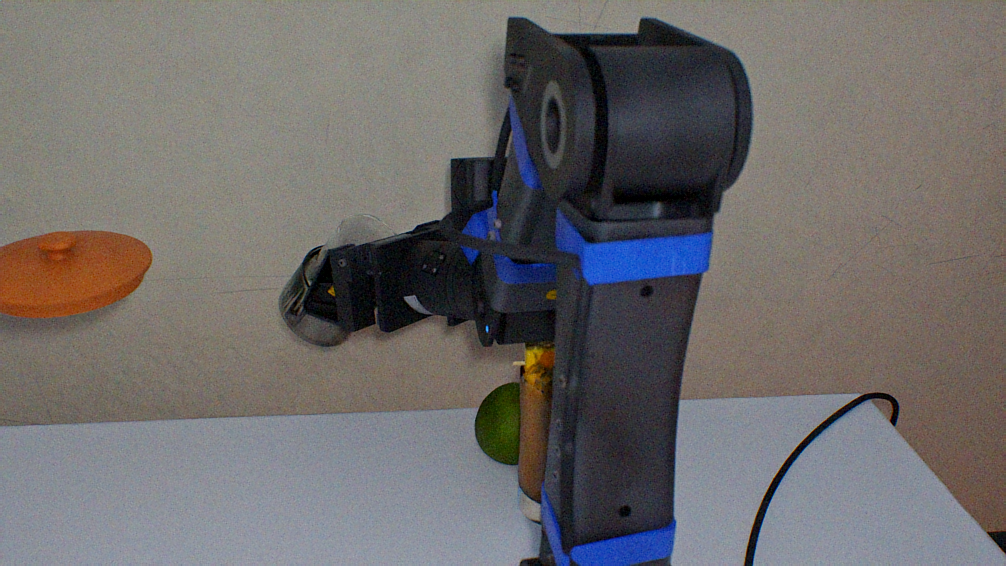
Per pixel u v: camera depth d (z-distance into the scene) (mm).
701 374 1081
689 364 1071
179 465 768
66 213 881
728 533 726
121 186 875
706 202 384
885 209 1007
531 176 463
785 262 1022
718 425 860
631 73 355
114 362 965
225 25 818
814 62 913
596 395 420
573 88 348
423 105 878
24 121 834
